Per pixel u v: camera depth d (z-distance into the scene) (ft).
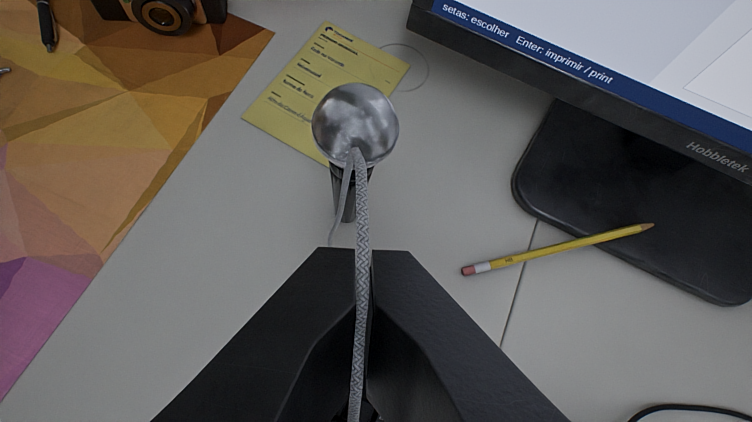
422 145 1.285
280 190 1.181
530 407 0.194
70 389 0.946
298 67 1.352
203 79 1.297
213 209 1.141
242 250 1.105
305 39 1.402
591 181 1.243
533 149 1.268
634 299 1.157
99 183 1.135
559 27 0.924
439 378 0.205
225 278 1.072
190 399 0.183
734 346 1.133
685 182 1.273
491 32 1.007
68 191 1.118
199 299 1.046
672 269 1.157
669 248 1.181
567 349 1.087
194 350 1.000
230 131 1.239
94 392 0.948
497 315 1.103
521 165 1.245
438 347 0.225
